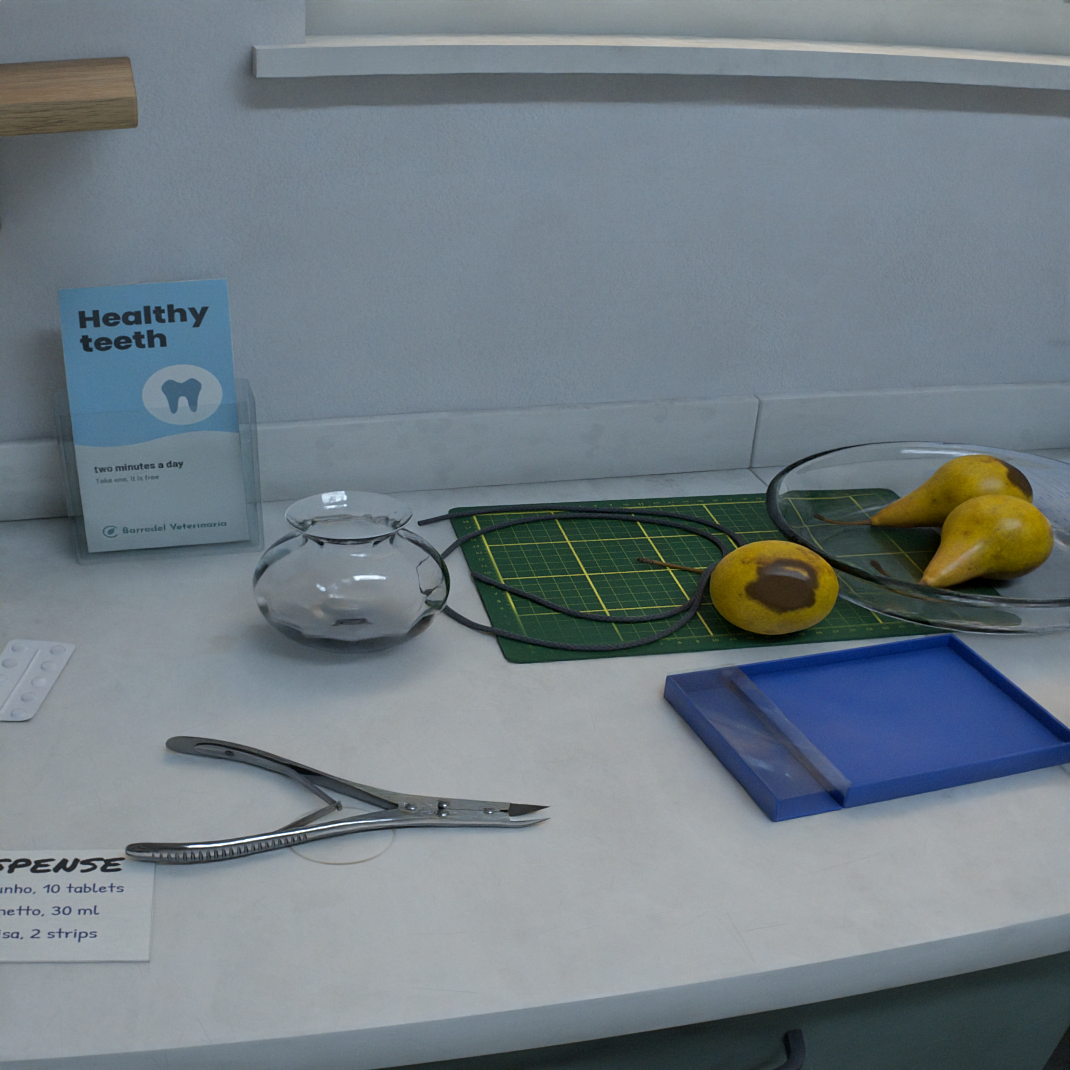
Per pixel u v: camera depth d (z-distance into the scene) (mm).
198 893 632
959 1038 717
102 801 692
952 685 805
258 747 742
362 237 934
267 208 906
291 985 579
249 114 866
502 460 1042
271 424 989
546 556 949
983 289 1070
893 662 827
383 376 998
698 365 1052
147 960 586
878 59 913
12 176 851
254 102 862
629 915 630
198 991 572
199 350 902
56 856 647
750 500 1040
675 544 971
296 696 789
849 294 1046
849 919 629
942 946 619
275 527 981
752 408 1066
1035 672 834
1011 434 1140
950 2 978
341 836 677
